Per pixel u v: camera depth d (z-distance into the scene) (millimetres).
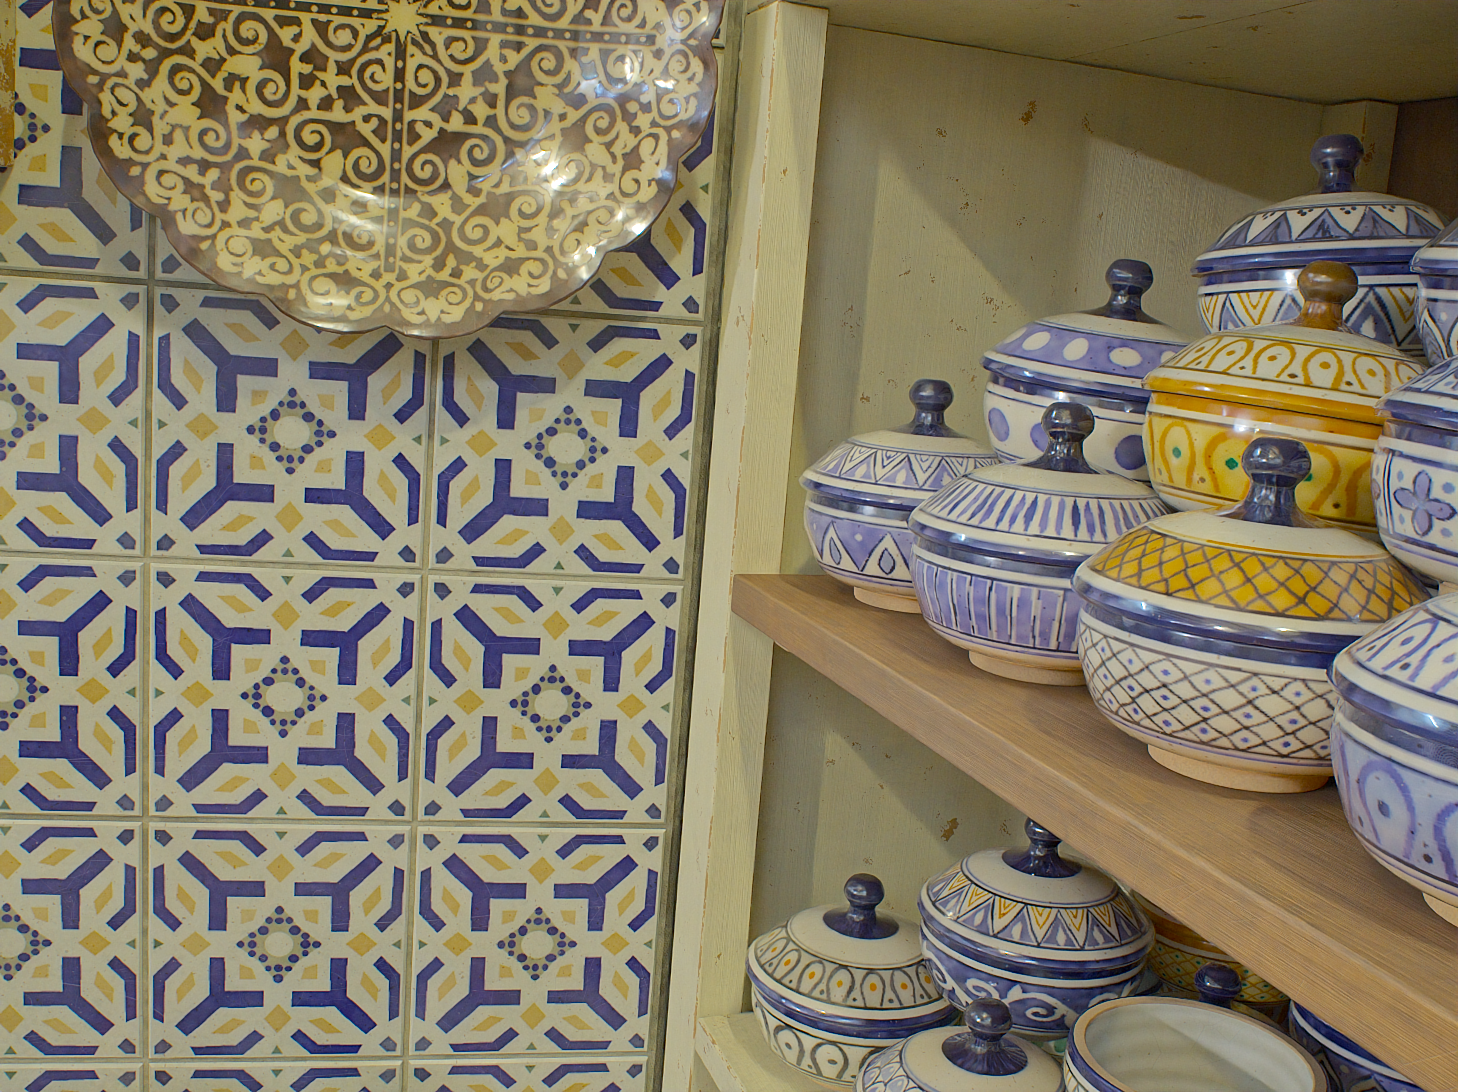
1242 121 874
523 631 823
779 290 755
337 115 734
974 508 570
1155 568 456
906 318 824
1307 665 428
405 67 735
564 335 796
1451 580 424
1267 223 601
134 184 694
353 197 742
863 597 720
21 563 765
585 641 830
